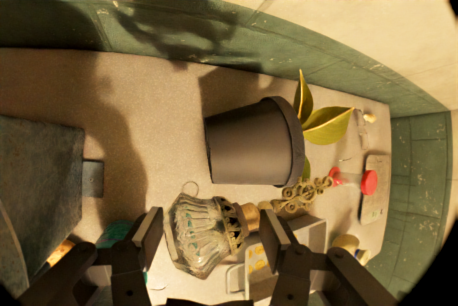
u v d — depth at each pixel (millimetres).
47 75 267
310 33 228
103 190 275
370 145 483
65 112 271
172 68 333
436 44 170
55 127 180
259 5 187
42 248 132
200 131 334
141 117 308
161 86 323
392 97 468
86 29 233
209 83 350
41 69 264
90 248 68
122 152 292
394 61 256
